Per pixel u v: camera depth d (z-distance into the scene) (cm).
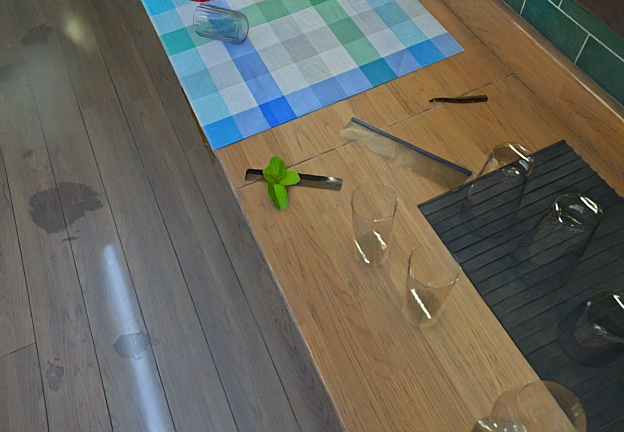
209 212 194.7
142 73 237.9
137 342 168.7
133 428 154.6
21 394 162.1
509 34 96.3
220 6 115.3
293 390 157.7
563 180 85.4
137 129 219.4
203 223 192.1
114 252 187.4
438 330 73.1
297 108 97.6
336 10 112.5
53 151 215.0
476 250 79.4
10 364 167.4
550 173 86.3
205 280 179.4
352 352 72.0
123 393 160.2
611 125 82.7
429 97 97.5
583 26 82.7
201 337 168.3
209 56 106.7
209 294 176.4
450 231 81.4
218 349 165.9
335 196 86.4
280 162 89.1
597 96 83.2
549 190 84.5
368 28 108.8
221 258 183.7
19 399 161.4
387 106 96.8
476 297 75.5
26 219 197.3
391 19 109.9
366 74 101.5
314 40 107.7
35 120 225.0
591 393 67.3
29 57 247.1
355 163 90.0
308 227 83.4
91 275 182.9
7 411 159.8
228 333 168.6
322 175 89.0
